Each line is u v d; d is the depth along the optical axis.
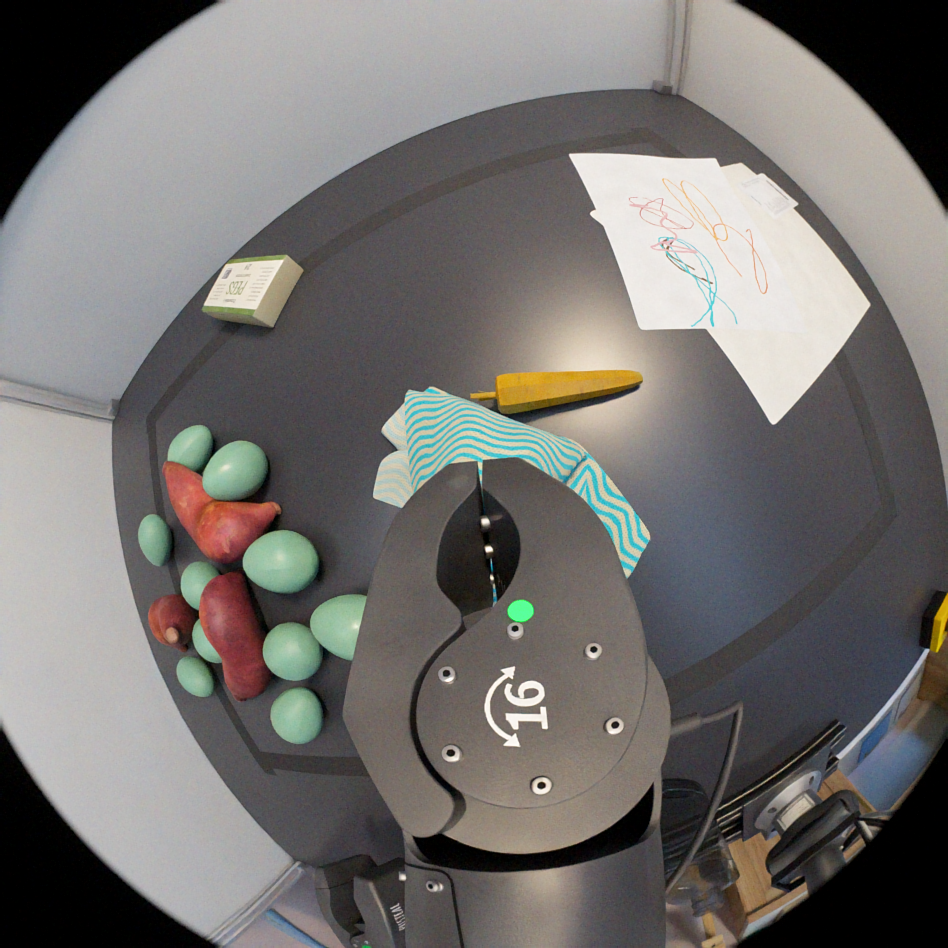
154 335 0.415
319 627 0.243
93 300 0.240
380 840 0.272
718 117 0.239
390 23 0.118
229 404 0.354
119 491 0.432
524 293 0.287
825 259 0.209
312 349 0.330
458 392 0.292
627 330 0.266
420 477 0.217
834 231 0.199
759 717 0.203
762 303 0.235
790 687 0.199
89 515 0.357
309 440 0.320
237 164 0.246
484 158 0.312
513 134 0.309
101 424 0.434
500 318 0.290
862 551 0.190
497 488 0.114
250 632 0.271
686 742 0.221
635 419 0.261
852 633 0.181
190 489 0.285
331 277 0.335
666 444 0.254
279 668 0.247
